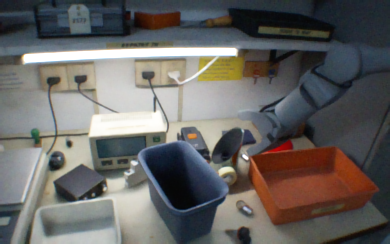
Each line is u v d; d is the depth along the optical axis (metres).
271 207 0.628
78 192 0.621
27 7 0.704
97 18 0.577
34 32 0.629
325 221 0.646
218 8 0.858
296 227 0.627
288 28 0.700
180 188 0.709
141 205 0.658
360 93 0.762
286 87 1.092
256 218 0.647
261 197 0.687
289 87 1.096
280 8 0.911
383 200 0.898
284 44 0.683
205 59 0.937
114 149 0.726
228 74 0.990
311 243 0.587
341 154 0.787
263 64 0.993
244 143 0.907
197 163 0.618
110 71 0.871
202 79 0.973
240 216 0.651
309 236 0.604
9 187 0.544
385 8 0.645
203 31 0.714
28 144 0.826
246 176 0.782
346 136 0.831
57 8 0.553
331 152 0.819
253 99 1.079
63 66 0.791
